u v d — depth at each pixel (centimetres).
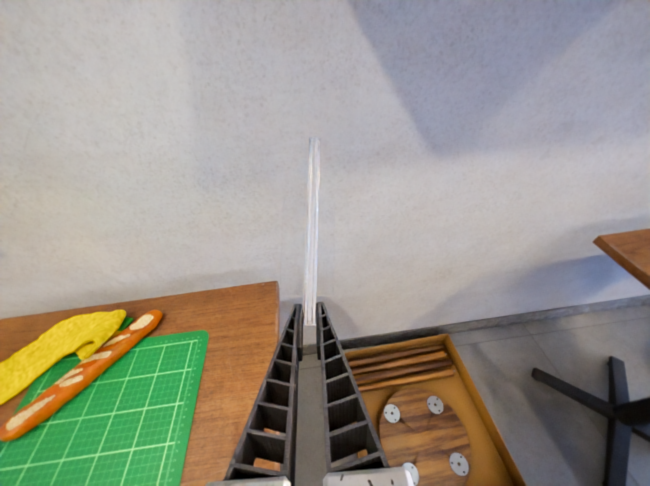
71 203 43.0
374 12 29.5
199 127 36.5
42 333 49.6
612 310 112.0
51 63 29.4
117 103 33.1
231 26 28.9
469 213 56.4
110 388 41.4
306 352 106.0
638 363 97.2
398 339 107.6
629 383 92.9
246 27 29.1
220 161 40.6
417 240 61.3
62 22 27.1
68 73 30.3
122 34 28.3
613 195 57.7
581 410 88.5
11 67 29.3
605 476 75.5
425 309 90.4
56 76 30.4
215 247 54.8
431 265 70.0
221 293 53.0
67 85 31.1
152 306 52.1
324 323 14.0
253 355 43.6
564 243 69.8
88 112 33.5
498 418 88.7
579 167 50.4
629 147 48.3
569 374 96.3
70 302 63.0
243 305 50.6
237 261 59.1
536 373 94.7
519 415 88.8
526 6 30.8
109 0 26.3
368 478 7.0
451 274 74.8
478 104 38.8
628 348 101.0
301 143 40.0
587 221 63.7
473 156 45.6
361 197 49.5
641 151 49.3
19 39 27.7
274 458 9.1
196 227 50.1
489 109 39.6
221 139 38.1
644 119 44.2
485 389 95.0
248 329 47.0
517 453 82.1
